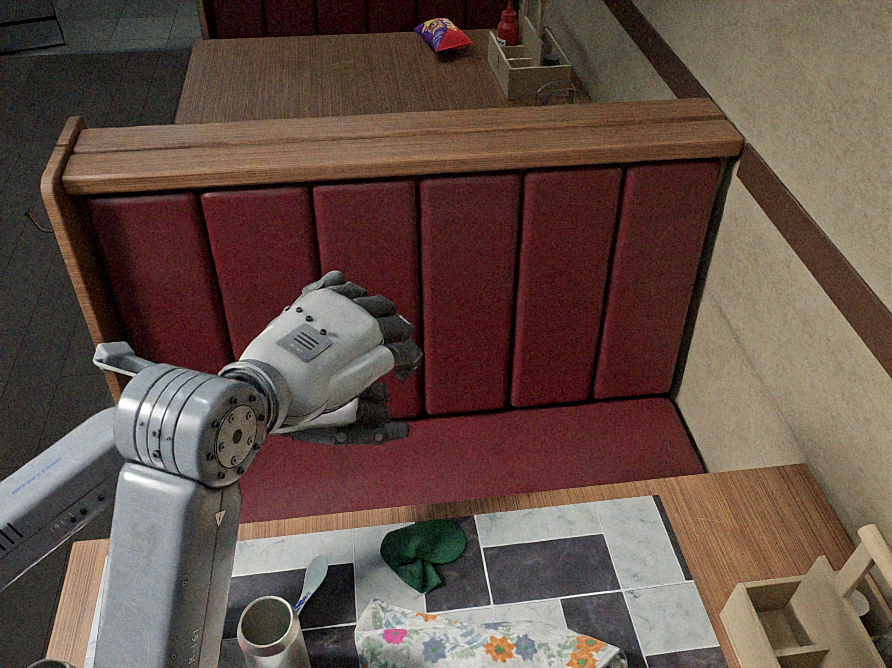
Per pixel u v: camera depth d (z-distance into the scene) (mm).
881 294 994
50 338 2428
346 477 1488
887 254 976
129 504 537
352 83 2108
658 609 1010
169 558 526
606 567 1053
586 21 2068
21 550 761
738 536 1094
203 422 514
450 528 1091
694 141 1274
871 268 1009
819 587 916
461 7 2741
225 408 530
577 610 1007
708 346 1502
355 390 672
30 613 1771
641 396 1757
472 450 1542
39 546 772
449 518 1106
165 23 4250
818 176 1106
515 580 1037
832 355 1108
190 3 4468
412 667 922
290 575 1036
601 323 1519
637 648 972
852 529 1095
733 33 1309
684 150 1279
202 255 1290
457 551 1064
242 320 1375
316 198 1259
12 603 1787
